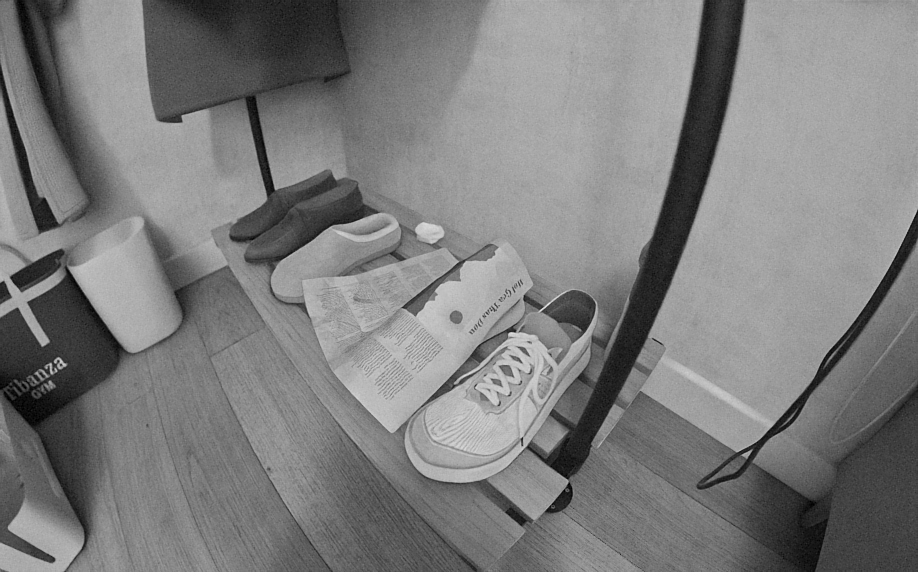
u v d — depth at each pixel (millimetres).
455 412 376
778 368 422
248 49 592
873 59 177
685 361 554
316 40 690
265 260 682
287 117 912
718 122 160
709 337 503
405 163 891
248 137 860
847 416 338
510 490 359
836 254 306
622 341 276
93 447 484
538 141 590
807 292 355
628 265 570
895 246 235
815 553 324
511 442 369
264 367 686
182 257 857
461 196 798
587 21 421
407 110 793
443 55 640
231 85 607
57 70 415
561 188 602
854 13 167
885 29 146
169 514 424
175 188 776
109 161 614
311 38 684
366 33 762
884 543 153
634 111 445
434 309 457
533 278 648
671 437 555
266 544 419
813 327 360
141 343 686
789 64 262
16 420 374
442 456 343
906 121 174
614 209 545
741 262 420
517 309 546
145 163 687
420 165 852
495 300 483
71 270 514
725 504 441
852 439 334
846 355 326
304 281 582
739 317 451
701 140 169
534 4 460
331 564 409
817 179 296
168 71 497
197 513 437
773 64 277
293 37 660
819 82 244
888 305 260
